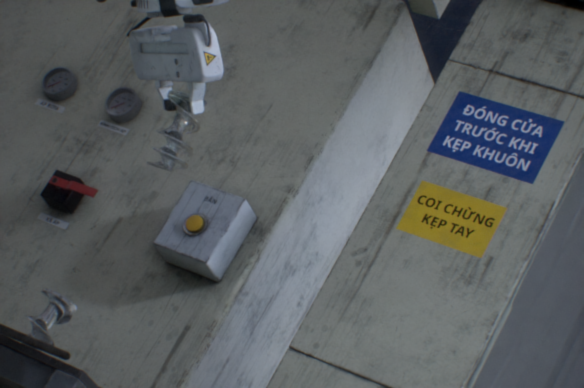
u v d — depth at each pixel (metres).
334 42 2.814
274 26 2.876
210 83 2.848
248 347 2.683
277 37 2.860
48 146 2.880
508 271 2.388
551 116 2.516
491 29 2.646
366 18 2.823
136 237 2.709
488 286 2.384
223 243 2.579
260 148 2.735
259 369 2.745
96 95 2.913
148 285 2.648
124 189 2.774
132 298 2.643
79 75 2.952
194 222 2.592
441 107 2.589
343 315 2.431
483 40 2.638
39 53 3.013
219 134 2.778
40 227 2.783
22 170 2.867
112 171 2.804
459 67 2.622
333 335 2.417
